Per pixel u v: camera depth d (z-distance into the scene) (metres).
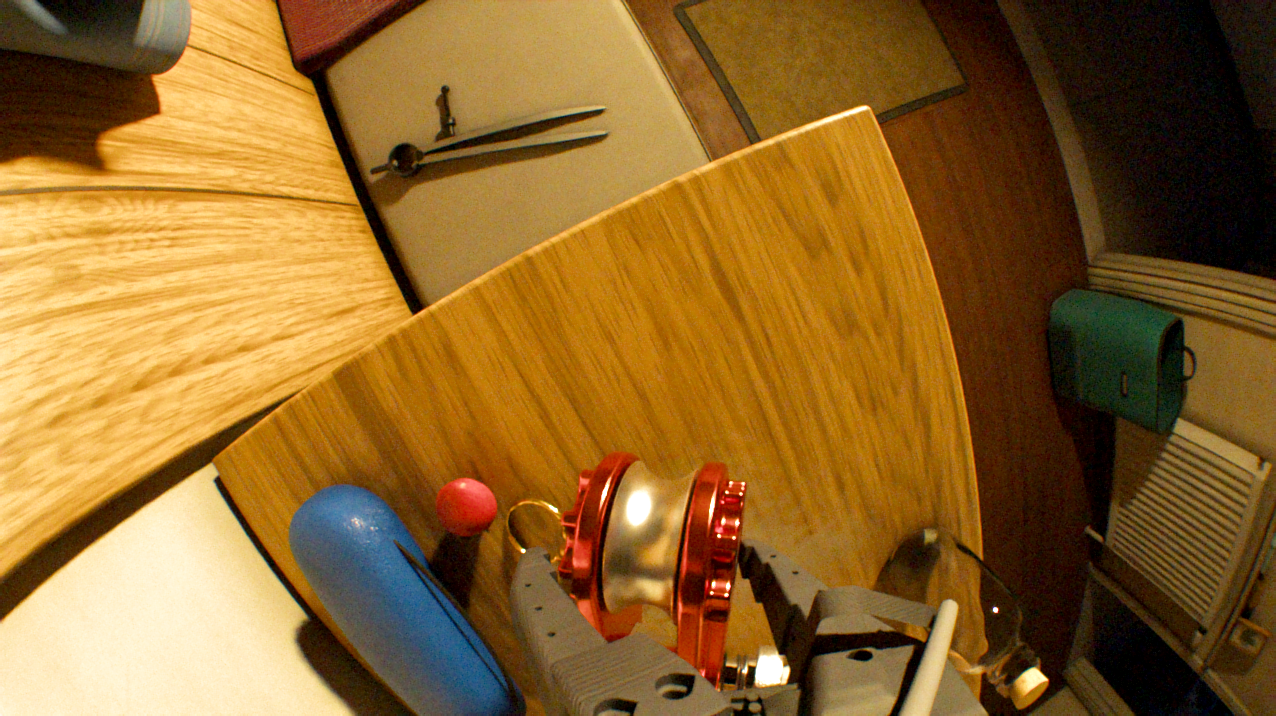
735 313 0.167
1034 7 0.744
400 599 0.155
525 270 0.162
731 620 0.204
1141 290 0.749
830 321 0.169
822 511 0.189
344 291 0.361
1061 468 1.111
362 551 0.149
